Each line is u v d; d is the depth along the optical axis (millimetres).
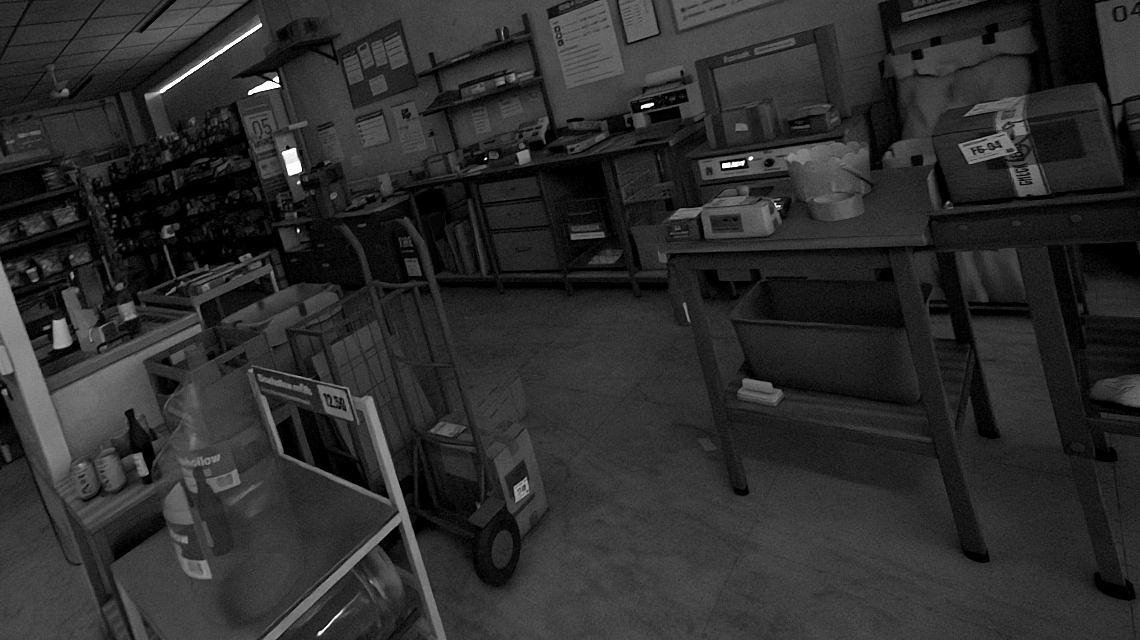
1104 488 1537
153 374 2119
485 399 2434
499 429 1955
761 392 1726
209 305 6704
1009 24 2576
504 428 1951
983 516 1535
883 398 1584
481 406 2389
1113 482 1547
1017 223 1246
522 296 3997
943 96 2533
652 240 3320
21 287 3951
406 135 5428
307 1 5910
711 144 2875
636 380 2567
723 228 1608
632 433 2222
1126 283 2304
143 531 1982
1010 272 2232
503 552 1712
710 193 2930
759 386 1721
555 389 2697
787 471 1830
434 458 2023
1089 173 1224
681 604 1509
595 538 1789
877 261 1394
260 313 2699
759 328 1744
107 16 5636
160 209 8330
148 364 2105
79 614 2166
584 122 3611
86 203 4242
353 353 2246
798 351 1690
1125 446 1637
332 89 6011
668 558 1649
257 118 6076
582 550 1760
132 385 2233
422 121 5240
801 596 1450
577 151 3538
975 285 2306
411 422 2015
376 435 1460
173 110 9456
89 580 1972
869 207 1530
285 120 6678
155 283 9154
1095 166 1217
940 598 1373
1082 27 2498
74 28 5689
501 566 1710
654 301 3292
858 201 1496
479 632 1596
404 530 1487
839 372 1635
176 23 6611
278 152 6056
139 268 9343
